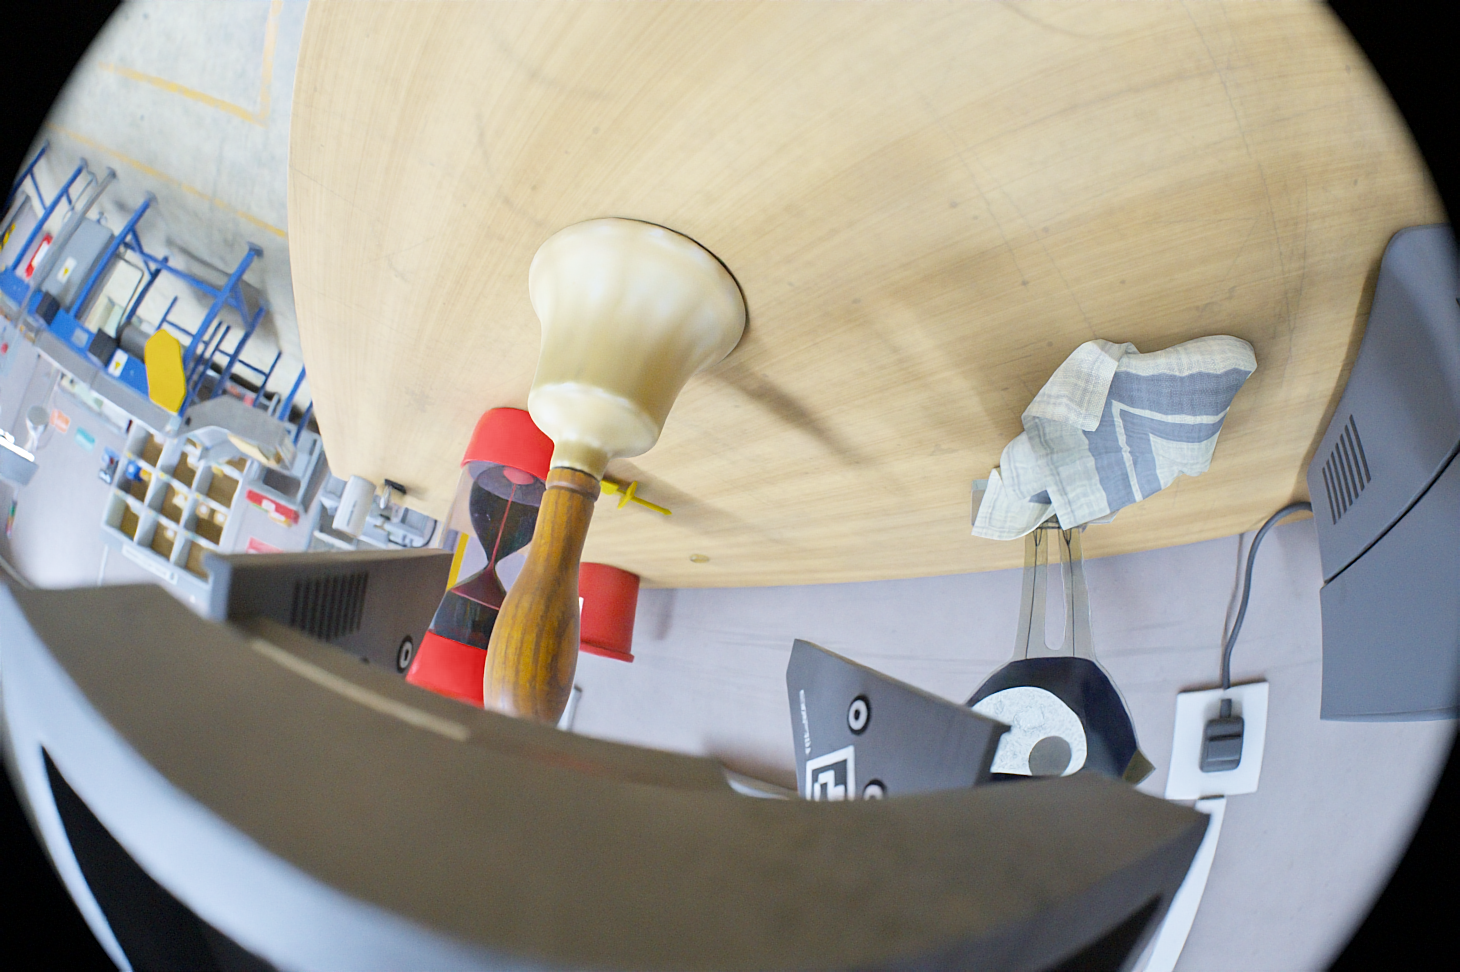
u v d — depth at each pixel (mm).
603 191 124
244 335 1505
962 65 69
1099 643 303
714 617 677
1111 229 93
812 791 88
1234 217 65
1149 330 118
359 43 65
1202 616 238
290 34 453
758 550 460
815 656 109
